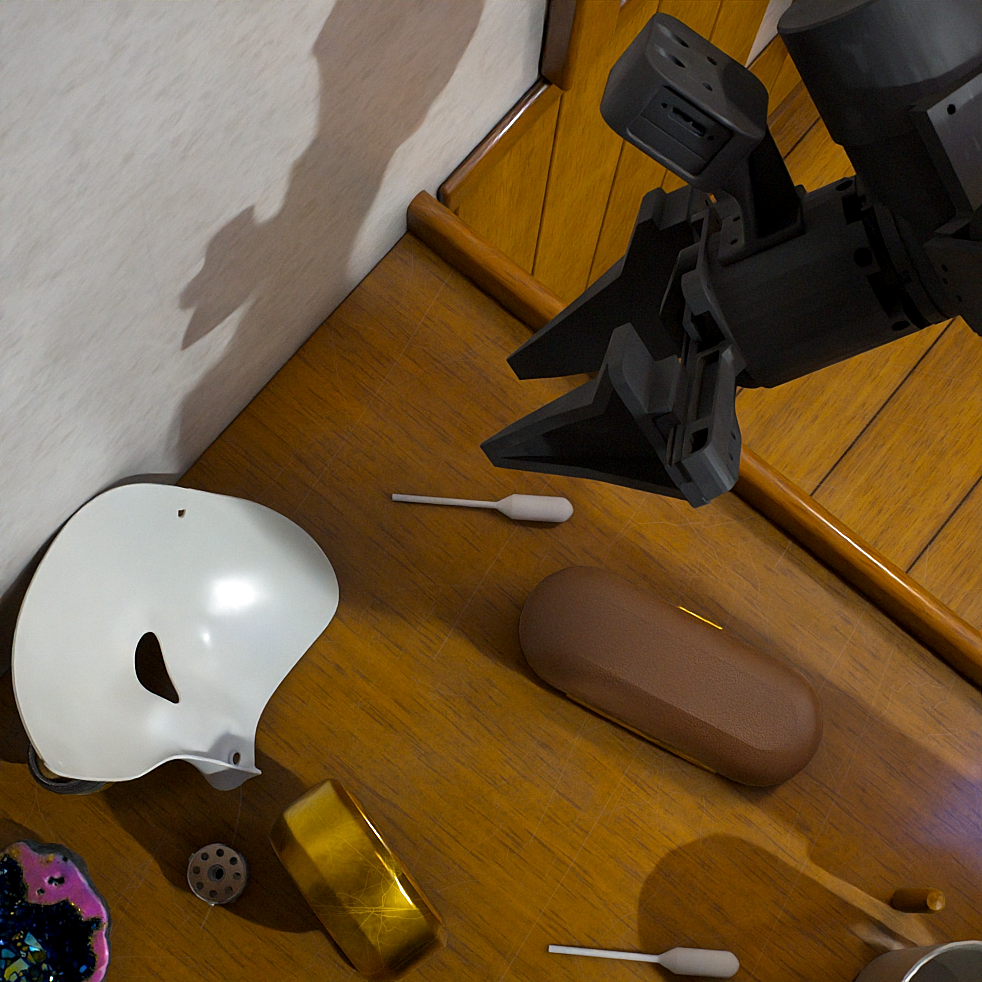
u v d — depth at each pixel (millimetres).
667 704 806
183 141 586
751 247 560
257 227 706
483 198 966
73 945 789
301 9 591
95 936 774
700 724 805
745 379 603
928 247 511
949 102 497
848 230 546
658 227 619
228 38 559
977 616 1634
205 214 649
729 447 560
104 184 557
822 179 1732
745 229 557
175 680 793
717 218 599
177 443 819
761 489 841
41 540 750
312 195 735
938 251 507
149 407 749
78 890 779
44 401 643
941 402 1682
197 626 820
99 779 720
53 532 756
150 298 661
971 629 826
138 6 494
